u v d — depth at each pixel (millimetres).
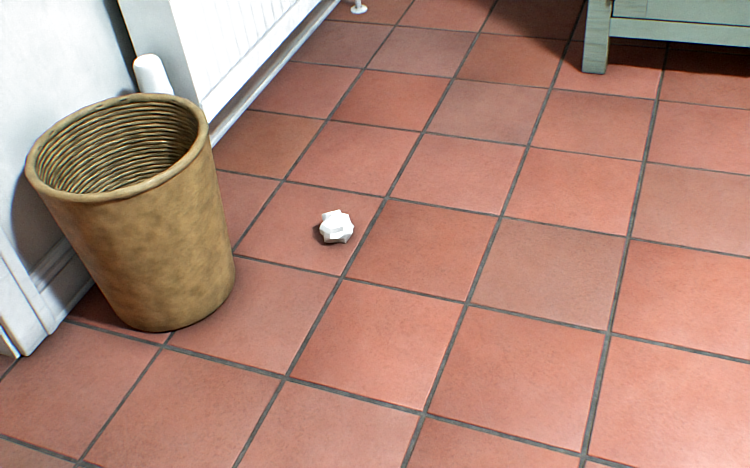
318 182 1354
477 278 1141
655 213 1203
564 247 1168
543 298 1095
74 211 940
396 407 985
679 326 1032
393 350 1053
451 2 1827
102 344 1118
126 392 1047
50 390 1063
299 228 1266
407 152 1393
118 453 975
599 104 1443
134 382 1060
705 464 880
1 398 1062
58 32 1079
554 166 1318
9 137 1031
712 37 1390
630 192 1247
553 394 972
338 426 970
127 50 1221
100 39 1160
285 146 1448
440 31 1725
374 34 1747
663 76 1493
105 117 1091
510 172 1319
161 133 1119
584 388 974
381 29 1762
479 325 1070
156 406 1024
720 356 992
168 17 1110
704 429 913
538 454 911
